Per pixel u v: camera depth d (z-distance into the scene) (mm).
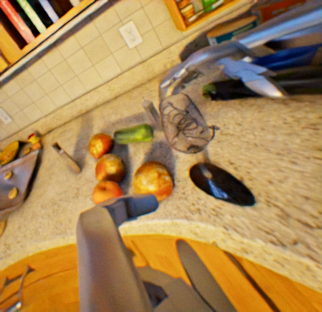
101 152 598
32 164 841
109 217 138
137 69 828
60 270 591
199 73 419
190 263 137
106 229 122
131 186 455
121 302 95
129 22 746
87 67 870
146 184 380
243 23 559
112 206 173
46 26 602
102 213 146
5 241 568
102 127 764
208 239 336
